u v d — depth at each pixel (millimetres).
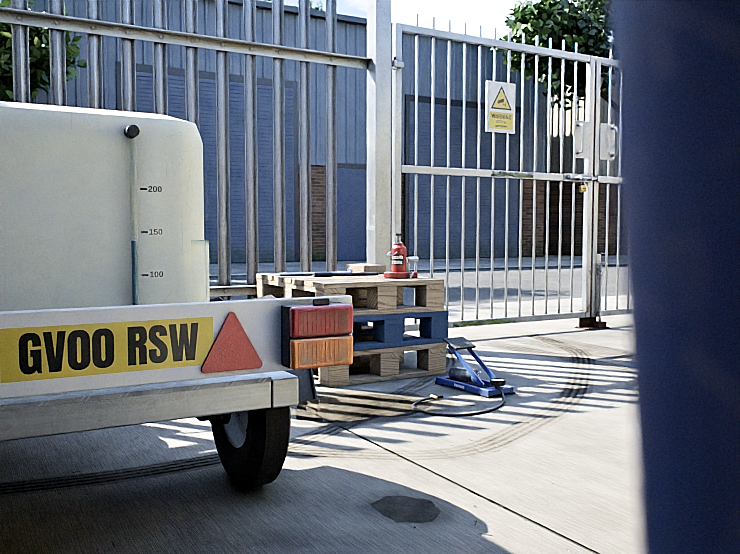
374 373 3183
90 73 3330
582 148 4702
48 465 2004
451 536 1538
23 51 3187
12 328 1001
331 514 1657
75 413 1064
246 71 3696
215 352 1143
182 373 1123
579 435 2307
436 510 1682
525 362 3609
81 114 1261
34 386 1020
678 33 65
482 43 4329
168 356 1111
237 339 1159
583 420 2492
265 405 1212
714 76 61
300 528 1578
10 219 1205
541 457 2080
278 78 3776
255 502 1730
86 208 1263
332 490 1812
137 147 1300
